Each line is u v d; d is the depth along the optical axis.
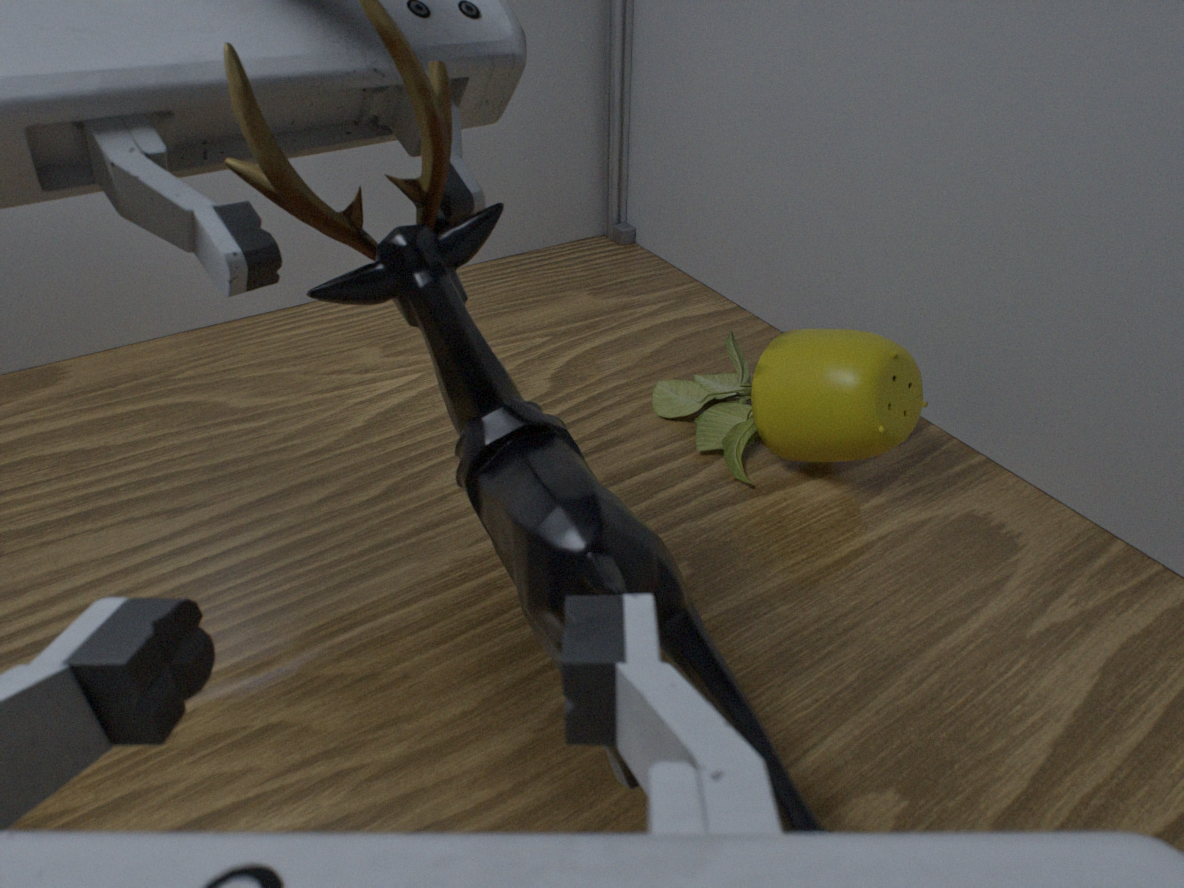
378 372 0.785
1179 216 0.469
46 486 0.628
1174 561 0.546
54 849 0.062
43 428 0.699
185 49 0.172
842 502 0.614
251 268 0.172
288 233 0.859
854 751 0.432
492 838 0.063
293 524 0.590
